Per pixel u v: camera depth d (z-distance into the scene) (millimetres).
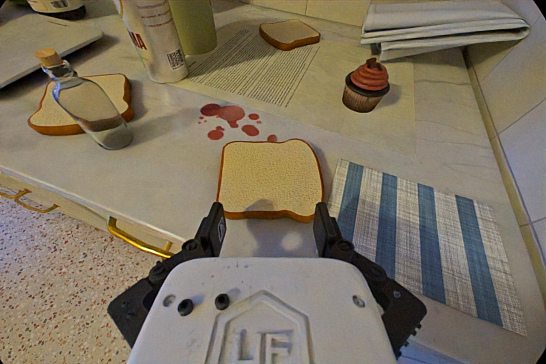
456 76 397
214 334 77
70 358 813
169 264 126
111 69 346
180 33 358
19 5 464
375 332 78
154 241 584
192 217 208
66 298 919
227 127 283
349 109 321
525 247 210
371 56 427
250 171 227
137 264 1007
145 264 1009
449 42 342
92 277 967
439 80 386
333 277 96
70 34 365
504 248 208
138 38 281
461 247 204
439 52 452
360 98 297
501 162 283
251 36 449
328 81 364
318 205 163
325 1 500
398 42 370
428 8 383
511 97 305
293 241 200
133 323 100
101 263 1002
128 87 310
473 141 295
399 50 387
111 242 1059
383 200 229
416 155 274
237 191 212
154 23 270
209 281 94
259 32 455
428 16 351
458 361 160
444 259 196
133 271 989
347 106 321
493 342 164
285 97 329
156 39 283
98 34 373
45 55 173
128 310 105
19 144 247
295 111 311
